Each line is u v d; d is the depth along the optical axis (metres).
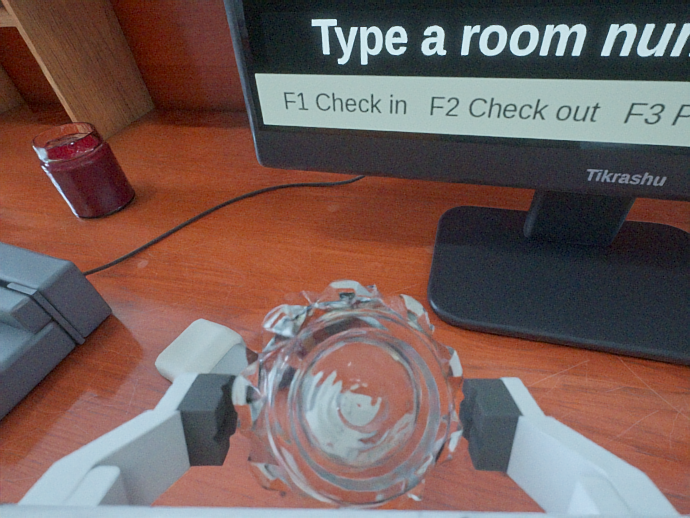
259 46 0.239
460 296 0.291
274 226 0.389
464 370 0.259
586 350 0.264
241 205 0.420
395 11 0.208
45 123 0.632
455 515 0.058
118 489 0.072
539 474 0.087
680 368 0.250
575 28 0.192
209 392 0.096
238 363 0.250
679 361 0.246
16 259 0.279
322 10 0.217
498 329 0.270
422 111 0.238
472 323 0.274
